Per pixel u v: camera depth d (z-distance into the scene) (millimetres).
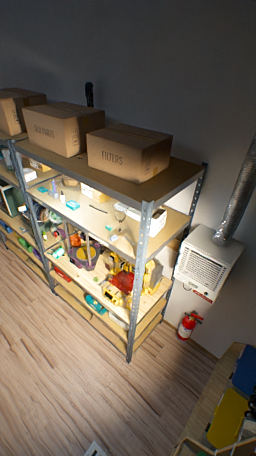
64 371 2122
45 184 1876
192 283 1546
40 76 1908
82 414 1878
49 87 1901
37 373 2104
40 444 1734
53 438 1761
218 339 2047
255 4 881
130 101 1457
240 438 1219
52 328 2441
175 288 2101
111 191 1092
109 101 1566
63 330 2427
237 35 962
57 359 2202
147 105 1393
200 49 1073
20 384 2033
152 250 1300
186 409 1920
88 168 1263
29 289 2820
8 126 1635
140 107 1431
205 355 2261
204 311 1987
